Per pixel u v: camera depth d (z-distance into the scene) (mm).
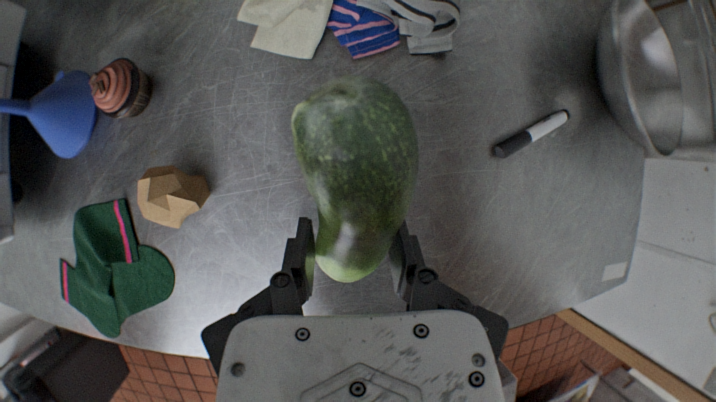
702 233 291
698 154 216
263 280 270
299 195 263
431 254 289
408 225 281
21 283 216
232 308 270
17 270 213
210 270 261
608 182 319
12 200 179
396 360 77
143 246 244
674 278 363
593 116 298
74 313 240
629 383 1539
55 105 165
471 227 291
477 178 284
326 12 214
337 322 89
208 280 262
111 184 232
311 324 88
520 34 267
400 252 133
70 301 235
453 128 273
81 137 207
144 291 251
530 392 1570
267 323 87
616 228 337
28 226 212
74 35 191
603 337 569
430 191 279
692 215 325
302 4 216
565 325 1490
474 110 273
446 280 297
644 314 441
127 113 202
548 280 323
